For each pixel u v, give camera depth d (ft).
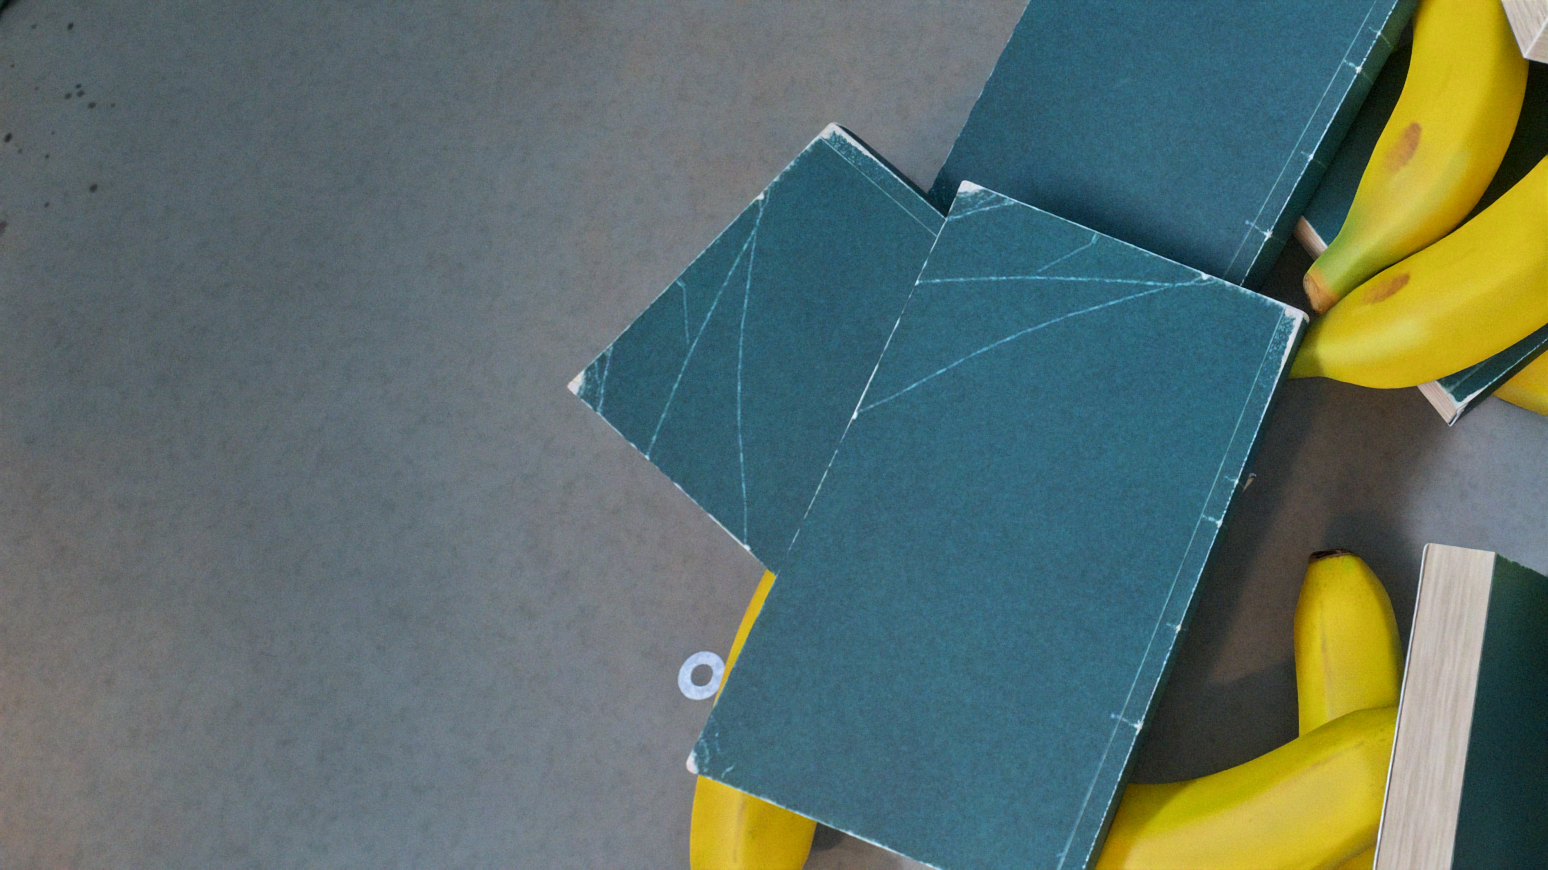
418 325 1.522
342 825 1.360
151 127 1.594
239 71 1.618
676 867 1.351
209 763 1.377
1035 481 1.211
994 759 1.162
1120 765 1.165
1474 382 1.322
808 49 1.637
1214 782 1.223
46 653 1.408
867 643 1.177
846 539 1.195
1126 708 1.174
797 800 1.149
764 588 1.337
